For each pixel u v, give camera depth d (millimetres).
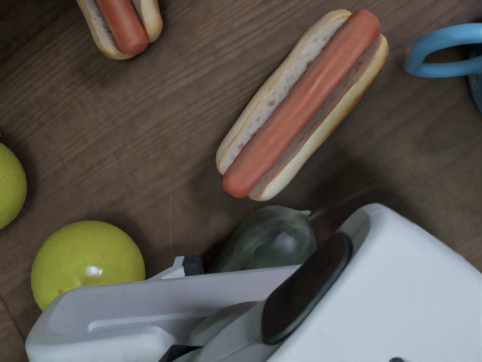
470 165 283
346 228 123
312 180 303
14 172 310
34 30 340
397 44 289
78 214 338
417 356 109
